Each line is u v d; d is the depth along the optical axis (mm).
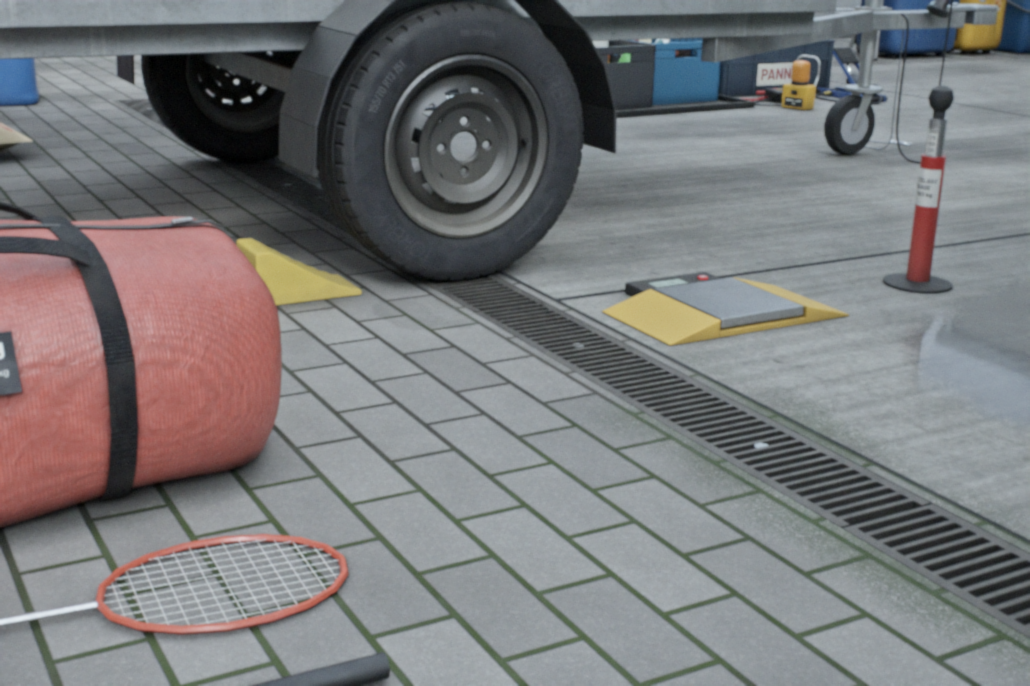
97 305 1479
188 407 1539
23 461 1464
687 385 2073
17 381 1430
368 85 2368
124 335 1482
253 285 1618
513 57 2499
